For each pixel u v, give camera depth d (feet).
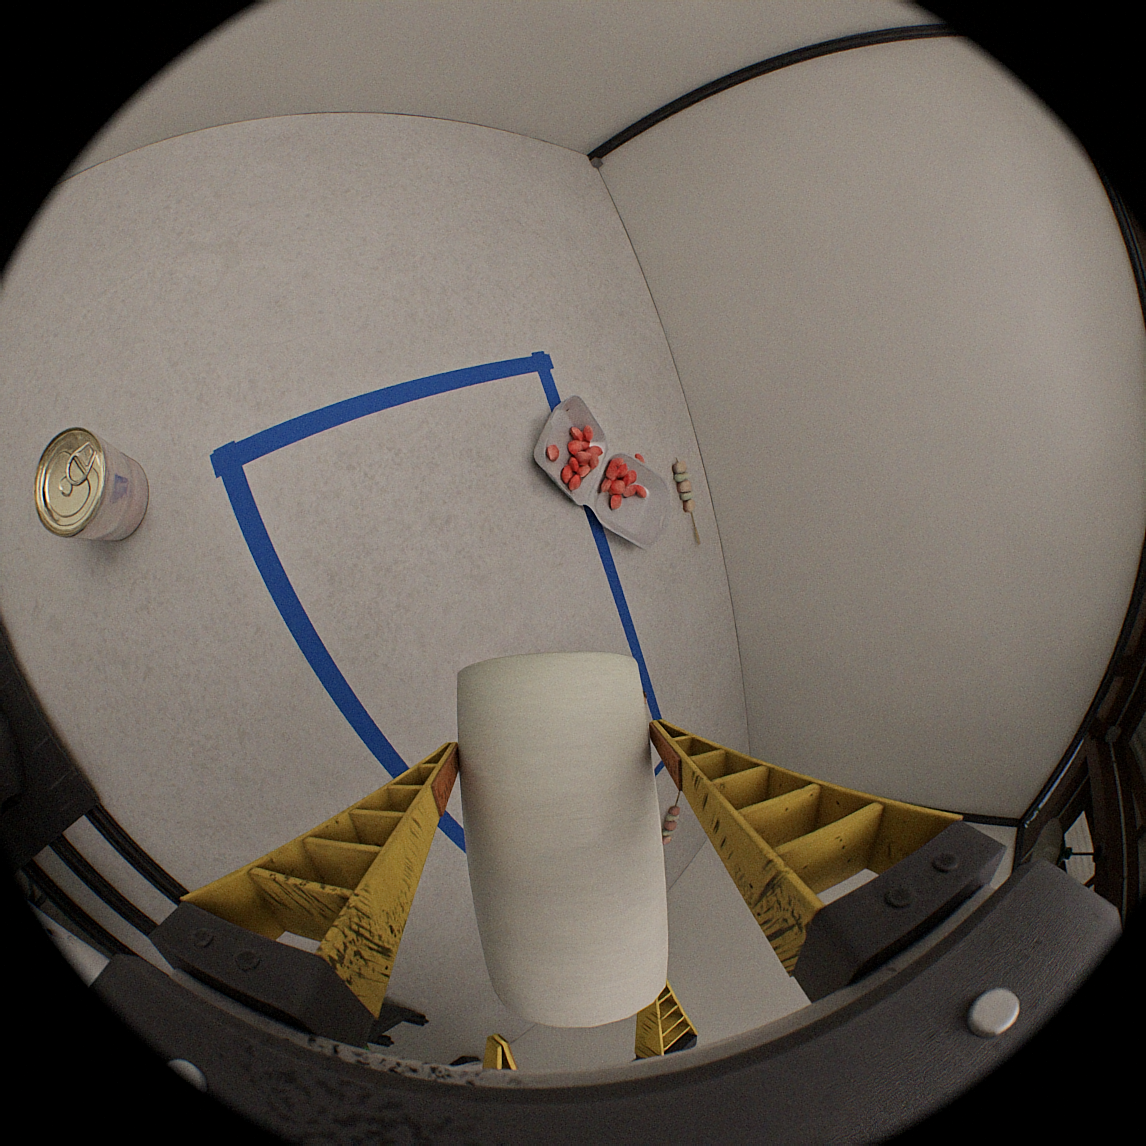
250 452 0.862
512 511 1.552
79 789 0.303
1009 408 1.053
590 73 0.889
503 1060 0.196
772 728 3.207
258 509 0.900
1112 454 0.606
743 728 3.342
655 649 2.251
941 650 1.832
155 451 0.630
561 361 1.687
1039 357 0.794
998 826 1.563
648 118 1.328
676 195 1.648
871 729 2.441
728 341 2.021
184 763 0.671
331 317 0.975
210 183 0.456
